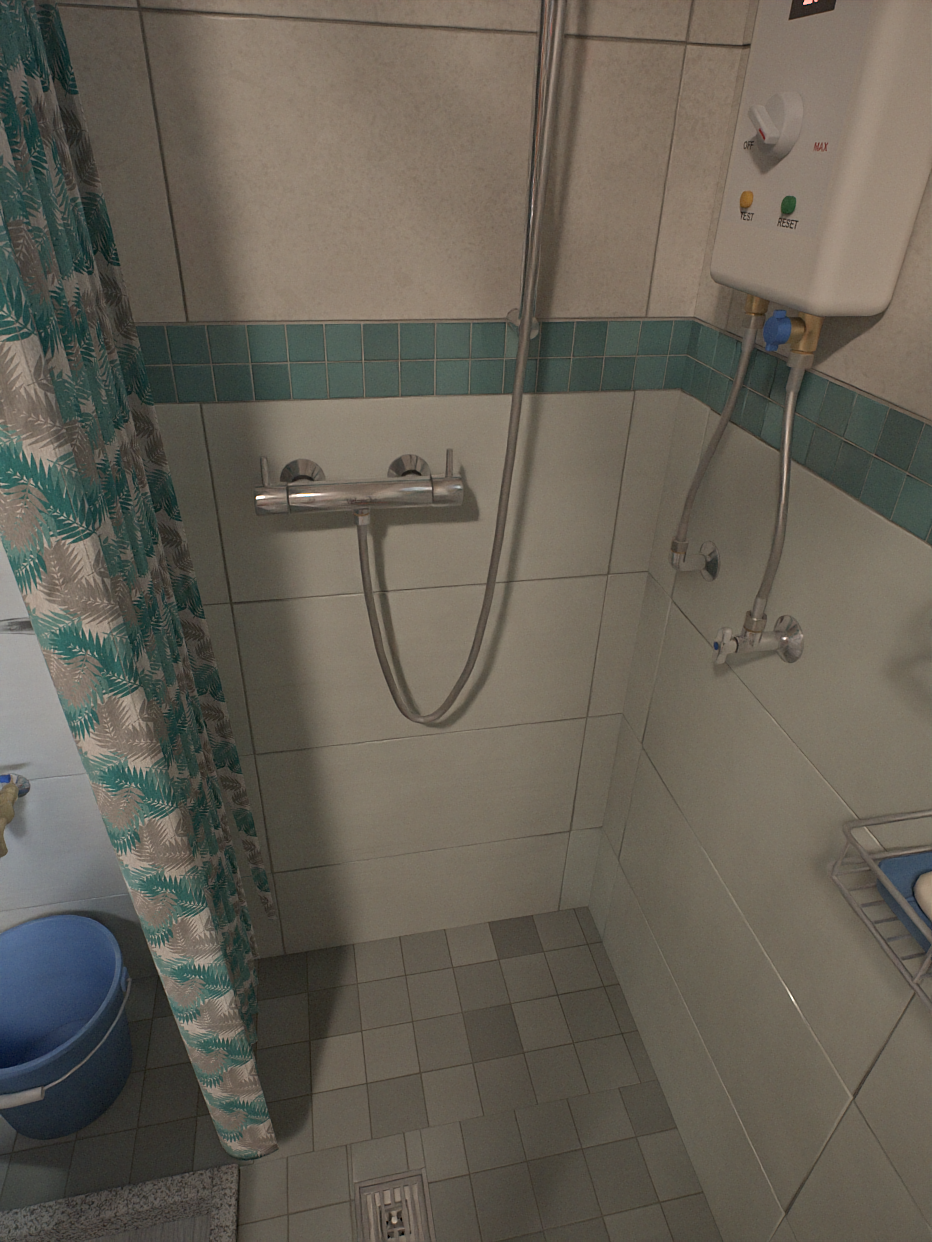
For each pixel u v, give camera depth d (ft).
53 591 2.081
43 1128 4.163
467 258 3.158
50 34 2.483
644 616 4.272
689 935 4.048
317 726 4.283
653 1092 4.570
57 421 1.940
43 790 4.137
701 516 3.557
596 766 4.913
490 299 3.263
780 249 2.384
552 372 3.487
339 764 4.464
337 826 4.726
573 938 5.442
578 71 2.891
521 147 2.986
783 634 2.935
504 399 3.508
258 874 4.793
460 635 4.153
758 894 3.347
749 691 3.292
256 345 3.171
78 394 2.382
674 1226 4.004
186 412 3.255
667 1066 4.478
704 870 3.821
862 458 2.501
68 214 2.420
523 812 5.004
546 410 3.577
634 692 4.497
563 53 2.852
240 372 3.213
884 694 2.493
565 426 3.639
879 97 1.987
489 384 3.456
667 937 4.326
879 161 2.064
